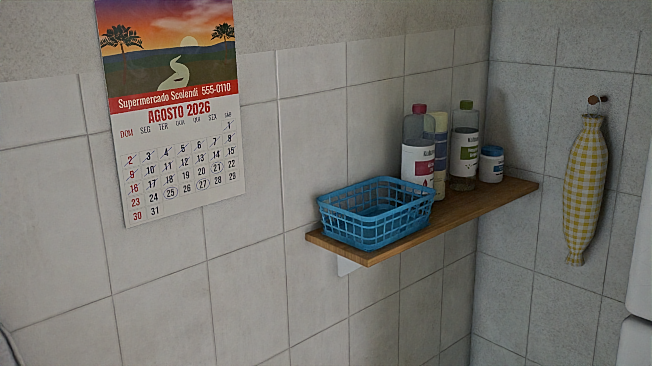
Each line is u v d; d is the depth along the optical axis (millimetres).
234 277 1292
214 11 1110
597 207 1542
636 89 1471
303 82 1298
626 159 1527
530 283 1822
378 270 1623
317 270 1462
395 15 1443
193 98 1121
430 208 1405
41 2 917
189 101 1117
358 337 1630
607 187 1580
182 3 1064
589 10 1509
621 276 1609
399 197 1613
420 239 1374
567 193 1560
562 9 1558
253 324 1360
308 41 1282
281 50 1239
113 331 1126
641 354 933
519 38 1663
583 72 1555
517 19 1654
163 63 1065
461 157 1613
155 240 1142
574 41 1554
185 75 1099
